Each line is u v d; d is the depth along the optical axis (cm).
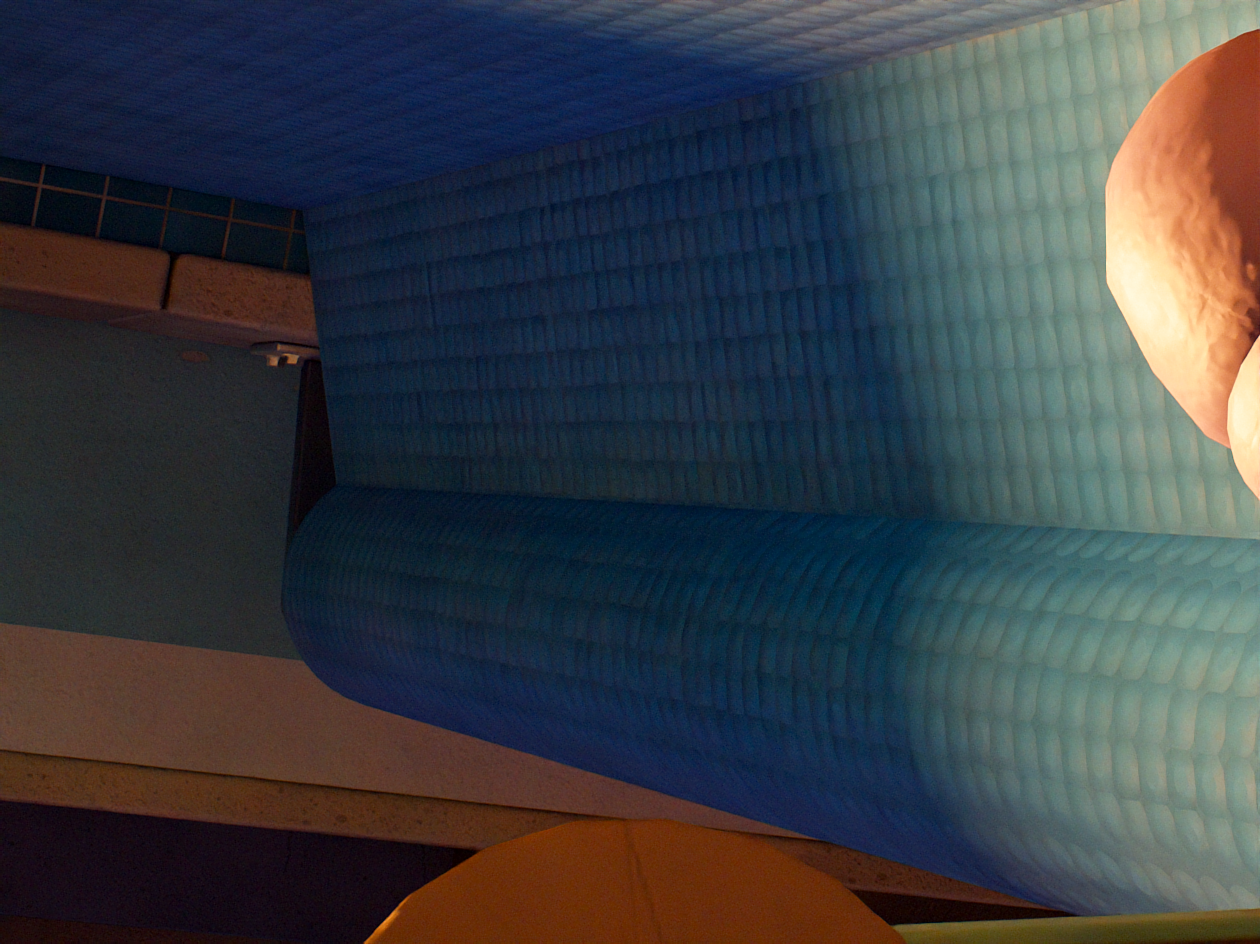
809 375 163.4
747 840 6.0
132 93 198.8
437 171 216.5
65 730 268.8
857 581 152.4
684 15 146.6
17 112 216.2
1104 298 133.9
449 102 184.0
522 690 196.0
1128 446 133.3
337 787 277.8
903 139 150.2
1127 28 129.7
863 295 156.2
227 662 274.8
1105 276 133.6
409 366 230.1
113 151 231.0
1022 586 137.3
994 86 141.1
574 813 286.3
